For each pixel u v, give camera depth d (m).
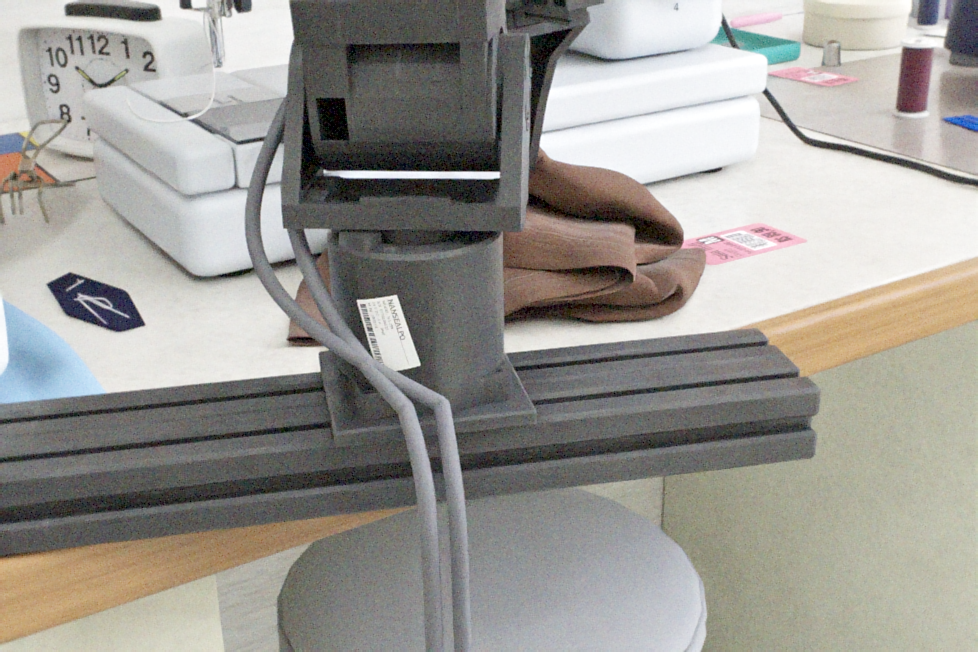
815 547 1.343
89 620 0.492
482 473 0.455
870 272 0.664
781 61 1.150
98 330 0.612
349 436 0.433
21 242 0.734
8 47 0.994
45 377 0.562
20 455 0.437
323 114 0.433
